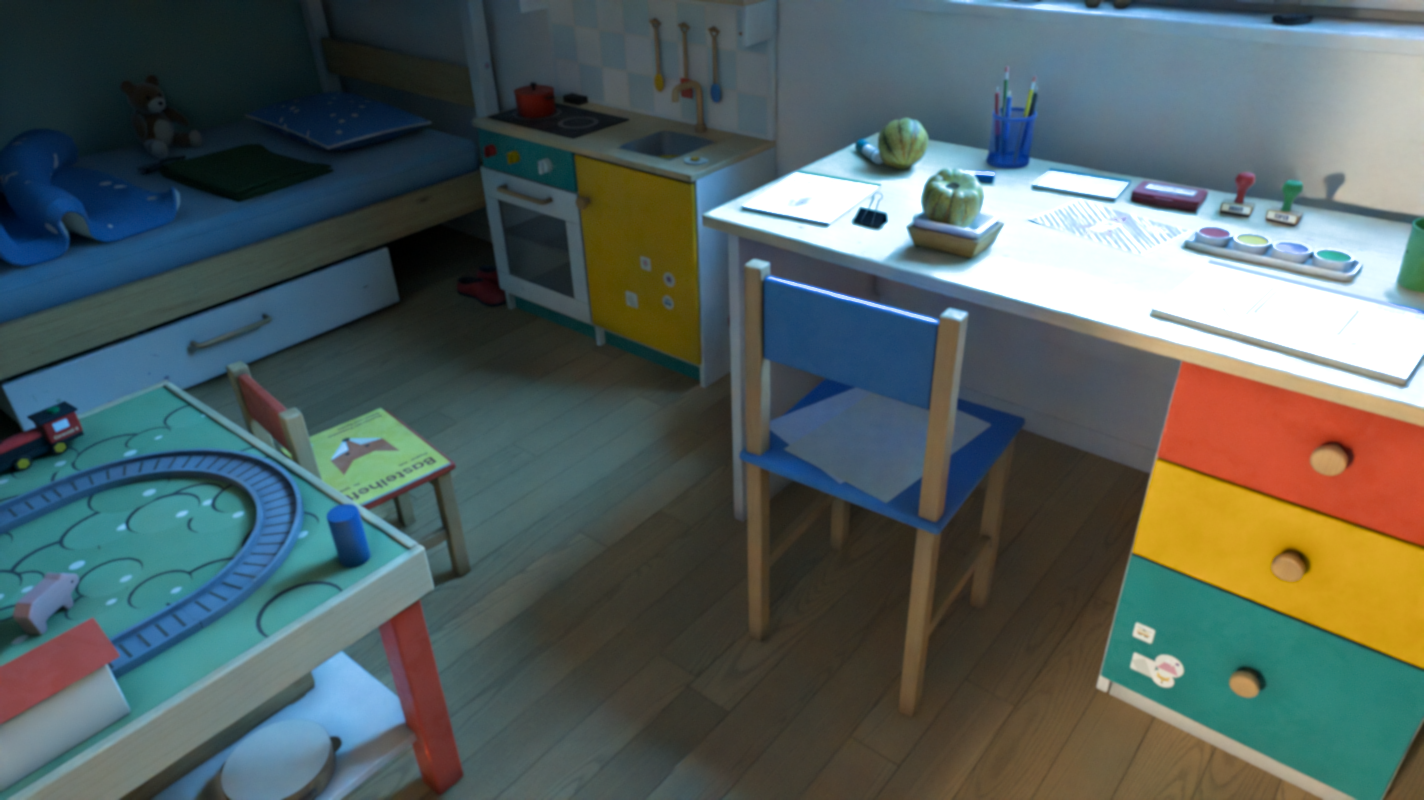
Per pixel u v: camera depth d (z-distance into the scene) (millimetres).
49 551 1343
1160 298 1379
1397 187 1698
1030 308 1379
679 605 1891
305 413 2540
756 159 2447
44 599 1205
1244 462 1309
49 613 1214
